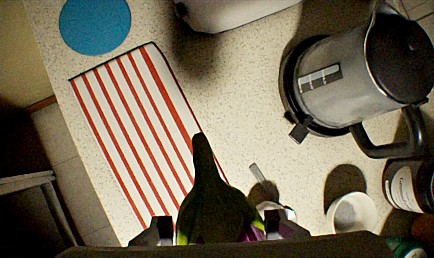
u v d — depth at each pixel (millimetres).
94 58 548
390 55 406
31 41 766
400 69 407
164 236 243
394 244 588
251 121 595
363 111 477
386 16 445
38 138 1352
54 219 1214
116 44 553
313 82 521
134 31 565
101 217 1382
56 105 1379
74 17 541
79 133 534
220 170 575
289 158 604
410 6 588
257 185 588
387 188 620
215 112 583
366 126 643
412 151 448
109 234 1383
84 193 1375
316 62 518
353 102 469
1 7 565
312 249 195
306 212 603
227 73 593
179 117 567
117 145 541
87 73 540
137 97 555
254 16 567
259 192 588
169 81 569
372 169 639
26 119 1347
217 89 587
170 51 575
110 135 540
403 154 467
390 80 405
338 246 194
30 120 1350
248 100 596
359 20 661
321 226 607
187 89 576
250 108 596
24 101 1192
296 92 575
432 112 624
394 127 658
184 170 562
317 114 558
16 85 995
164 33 575
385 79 405
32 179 1056
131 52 557
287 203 597
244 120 592
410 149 449
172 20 580
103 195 534
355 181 629
